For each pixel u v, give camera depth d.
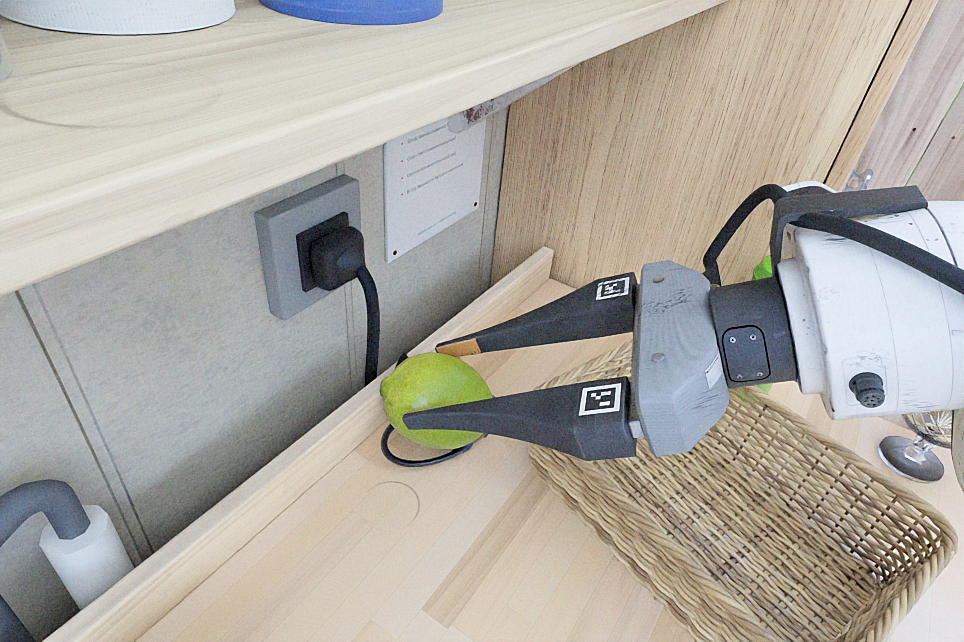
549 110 0.849
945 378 0.234
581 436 0.268
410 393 0.343
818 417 0.768
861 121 0.655
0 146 0.193
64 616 0.586
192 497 0.664
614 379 0.284
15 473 0.486
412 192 0.762
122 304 0.501
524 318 0.364
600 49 0.425
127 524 0.603
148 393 0.559
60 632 0.451
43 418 0.486
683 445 0.265
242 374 0.650
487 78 0.322
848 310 0.238
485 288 1.072
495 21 0.388
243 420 0.681
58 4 0.282
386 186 0.717
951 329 0.227
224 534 0.540
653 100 0.763
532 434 0.292
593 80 0.794
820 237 0.257
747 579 0.581
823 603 0.566
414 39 0.338
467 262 0.976
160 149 0.202
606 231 0.889
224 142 0.210
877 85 0.633
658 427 0.261
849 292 0.239
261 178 0.225
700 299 0.296
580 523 0.616
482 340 0.371
